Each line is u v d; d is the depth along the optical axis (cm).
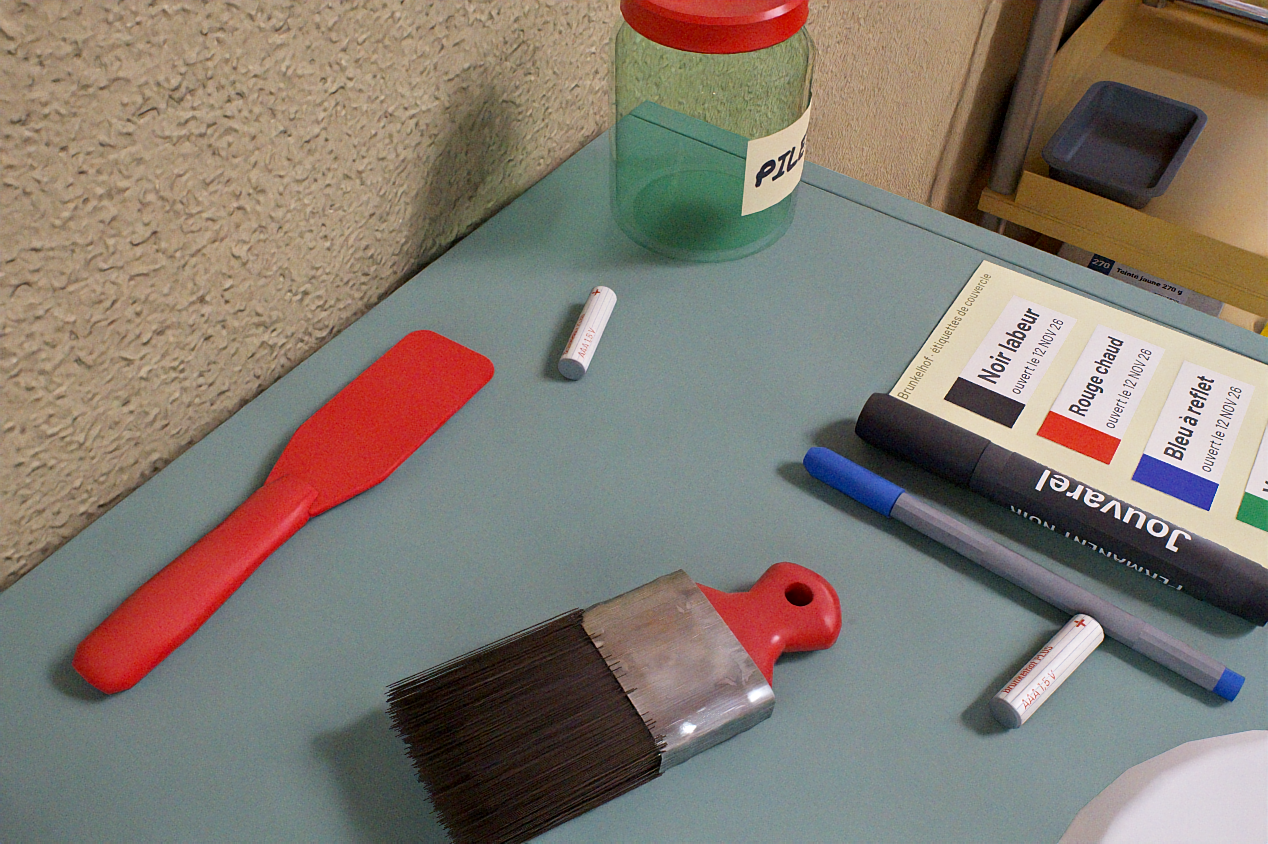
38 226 33.3
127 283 36.9
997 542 36.2
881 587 36.0
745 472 39.3
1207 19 147.0
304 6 38.0
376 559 36.7
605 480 39.0
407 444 39.1
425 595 35.7
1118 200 117.9
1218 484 38.8
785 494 38.6
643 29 41.1
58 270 34.5
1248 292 110.2
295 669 33.9
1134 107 128.8
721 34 39.9
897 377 42.5
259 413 41.1
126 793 31.2
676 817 30.8
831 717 32.9
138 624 33.5
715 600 33.7
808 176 51.2
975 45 103.1
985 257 47.3
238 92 37.3
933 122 102.5
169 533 37.3
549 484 38.8
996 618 35.2
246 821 30.7
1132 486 38.7
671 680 31.4
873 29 81.0
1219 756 10.5
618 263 46.9
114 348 37.6
